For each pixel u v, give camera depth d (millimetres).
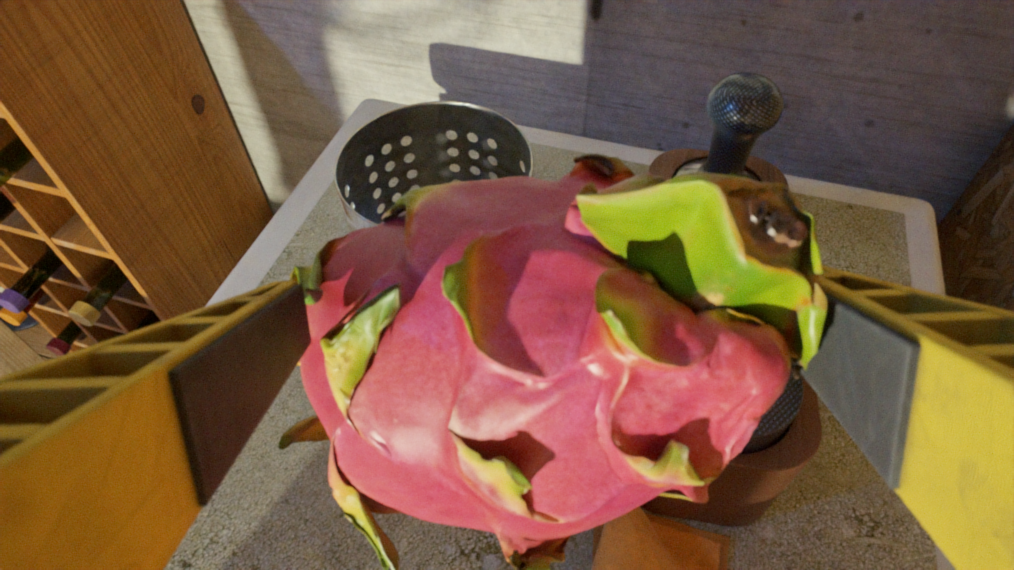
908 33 567
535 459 94
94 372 77
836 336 82
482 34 705
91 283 901
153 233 844
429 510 115
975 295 590
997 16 535
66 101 683
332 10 745
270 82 866
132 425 64
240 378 85
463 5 686
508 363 88
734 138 378
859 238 509
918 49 574
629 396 85
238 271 506
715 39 626
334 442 119
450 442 98
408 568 361
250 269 506
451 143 447
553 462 94
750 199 76
